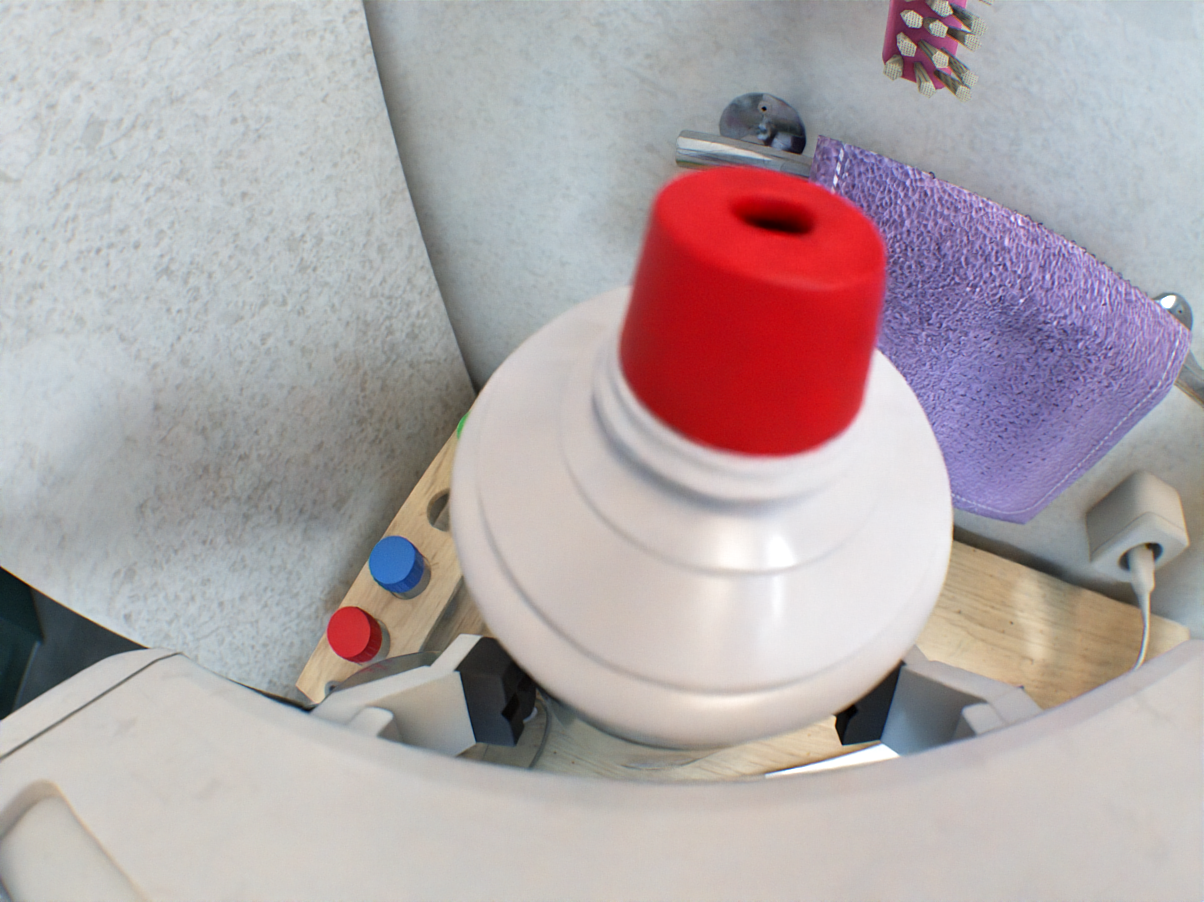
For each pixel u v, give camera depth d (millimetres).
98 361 116
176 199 127
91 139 73
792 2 120
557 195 252
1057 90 85
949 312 142
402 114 236
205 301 165
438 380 376
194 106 111
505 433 57
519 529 50
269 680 259
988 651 243
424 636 219
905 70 98
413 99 224
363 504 331
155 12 65
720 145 148
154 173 110
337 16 148
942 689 57
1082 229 119
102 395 122
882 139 151
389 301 293
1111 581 244
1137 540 161
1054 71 80
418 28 181
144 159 102
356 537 332
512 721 80
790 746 232
